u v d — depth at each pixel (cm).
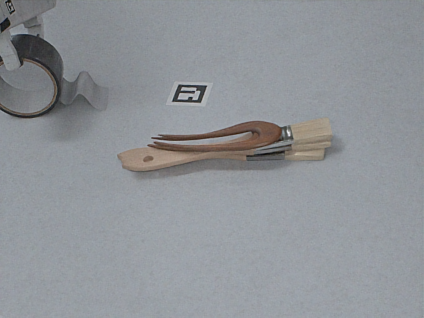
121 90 121.3
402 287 92.7
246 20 131.2
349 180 104.9
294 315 91.2
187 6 135.3
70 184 108.4
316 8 132.0
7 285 97.3
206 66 123.7
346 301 91.9
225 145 105.6
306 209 102.0
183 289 94.9
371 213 100.7
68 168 110.5
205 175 107.6
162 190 106.3
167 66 124.5
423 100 114.5
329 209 101.7
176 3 136.2
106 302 94.4
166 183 107.1
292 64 122.4
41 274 98.1
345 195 103.1
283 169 107.2
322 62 122.2
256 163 108.4
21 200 107.0
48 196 107.1
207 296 93.9
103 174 109.2
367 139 109.9
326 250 97.2
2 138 115.9
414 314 90.0
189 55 125.9
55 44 130.7
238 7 133.9
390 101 114.9
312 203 102.6
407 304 91.0
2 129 117.2
